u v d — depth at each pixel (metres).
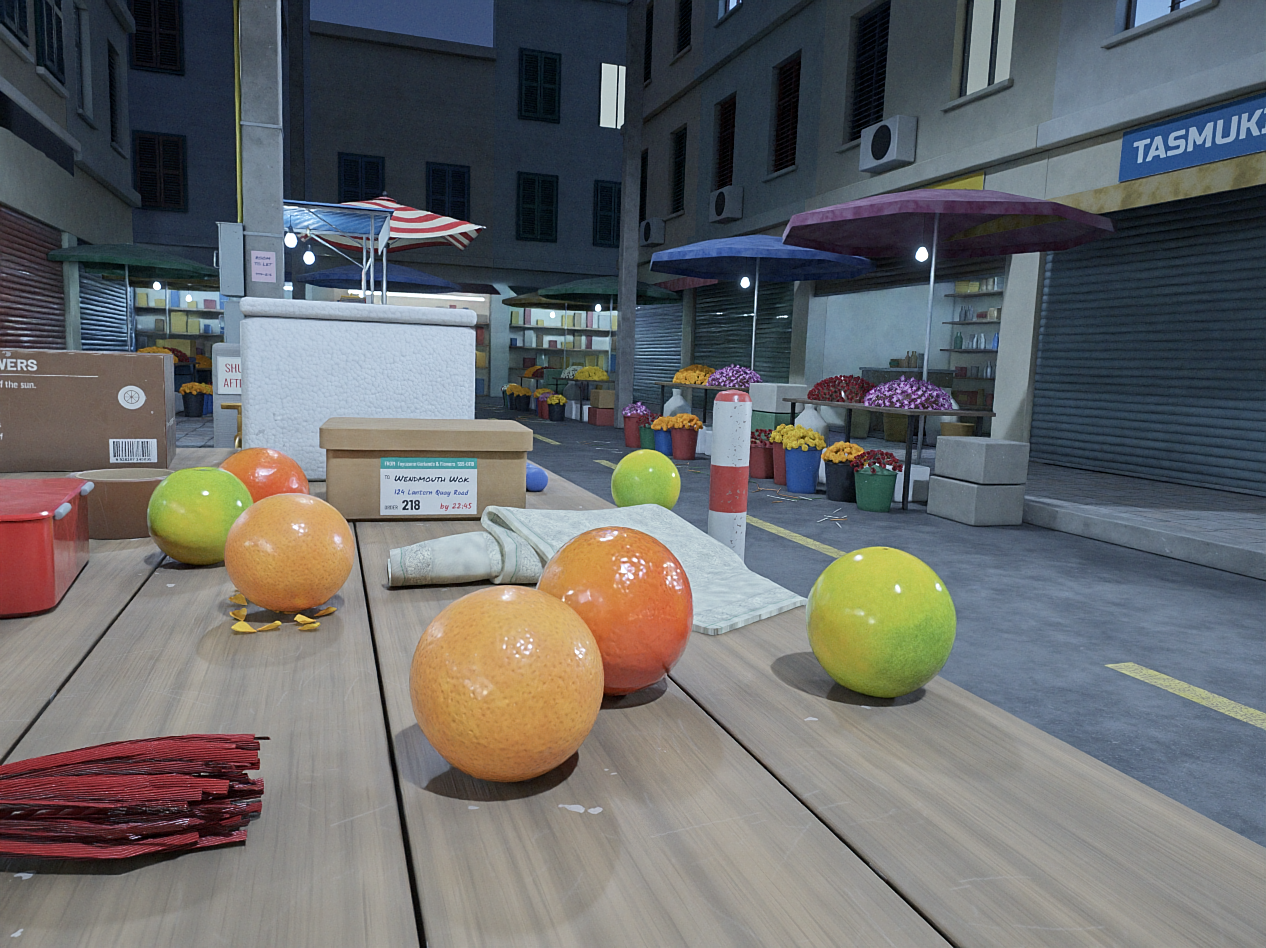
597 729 0.382
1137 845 0.302
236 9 5.687
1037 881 0.279
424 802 0.314
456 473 0.849
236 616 0.521
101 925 0.242
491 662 0.303
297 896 0.257
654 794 0.326
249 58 5.715
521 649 0.306
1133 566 4.515
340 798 0.315
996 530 5.432
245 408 1.049
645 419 9.981
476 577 0.611
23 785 0.271
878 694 0.421
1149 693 2.678
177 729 0.367
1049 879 0.280
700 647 0.498
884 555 0.424
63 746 0.348
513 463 0.863
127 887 0.259
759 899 0.264
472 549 0.612
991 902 0.267
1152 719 2.472
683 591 0.405
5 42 9.700
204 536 0.621
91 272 13.193
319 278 12.667
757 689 0.436
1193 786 2.070
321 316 1.064
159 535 0.620
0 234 9.733
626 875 0.274
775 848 0.292
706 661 0.475
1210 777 2.120
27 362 1.066
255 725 0.374
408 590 0.598
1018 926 0.255
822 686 0.444
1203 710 2.554
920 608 0.405
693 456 8.892
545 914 0.253
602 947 0.240
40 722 0.370
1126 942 0.250
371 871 0.271
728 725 0.392
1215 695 2.680
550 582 0.401
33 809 0.270
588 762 0.350
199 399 12.150
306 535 0.504
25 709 0.382
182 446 8.501
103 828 0.263
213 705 0.393
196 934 0.239
